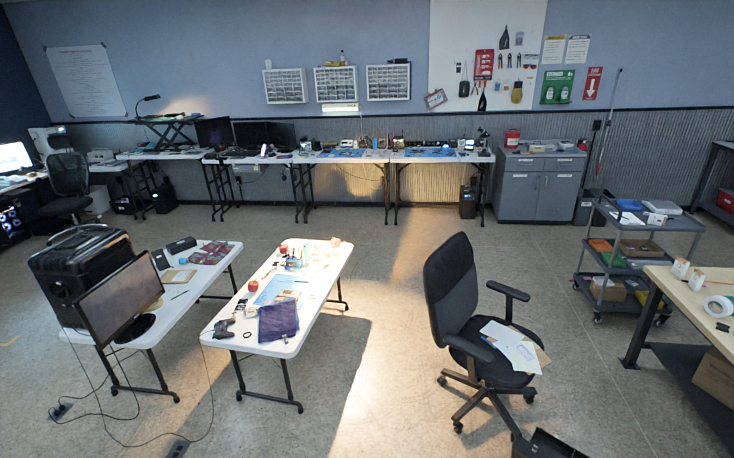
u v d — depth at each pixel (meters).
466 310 2.167
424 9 4.044
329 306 3.247
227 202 5.326
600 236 4.130
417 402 2.339
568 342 2.733
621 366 2.515
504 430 2.145
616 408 2.236
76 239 2.147
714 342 1.726
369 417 2.261
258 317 2.218
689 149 4.290
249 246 4.315
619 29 3.876
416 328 2.944
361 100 4.580
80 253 1.993
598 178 4.583
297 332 2.084
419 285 3.463
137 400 2.297
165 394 2.398
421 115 4.526
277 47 4.438
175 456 2.096
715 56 3.864
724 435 1.842
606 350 2.647
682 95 4.067
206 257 2.890
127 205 5.267
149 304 2.225
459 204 4.828
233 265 3.948
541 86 4.224
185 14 4.416
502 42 4.032
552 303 3.139
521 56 4.099
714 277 2.131
